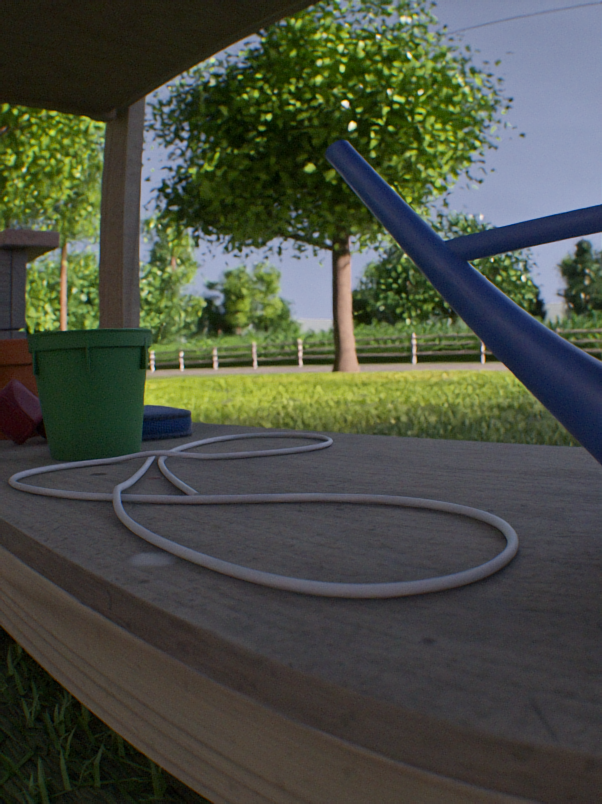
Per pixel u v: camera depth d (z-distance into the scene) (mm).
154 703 201
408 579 214
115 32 618
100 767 311
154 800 283
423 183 8511
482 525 278
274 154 8889
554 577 200
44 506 335
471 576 201
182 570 230
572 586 189
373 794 132
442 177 8362
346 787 138
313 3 638
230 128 9672
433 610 183
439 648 156
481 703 123
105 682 229
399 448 540
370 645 161
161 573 226
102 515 318
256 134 9501
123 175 950
